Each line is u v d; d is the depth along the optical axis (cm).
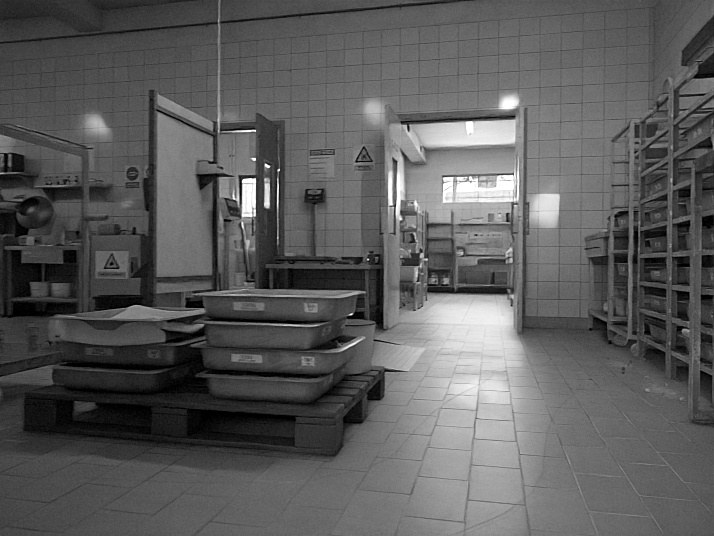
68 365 226.5
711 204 275.9
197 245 439.3
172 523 140.5
